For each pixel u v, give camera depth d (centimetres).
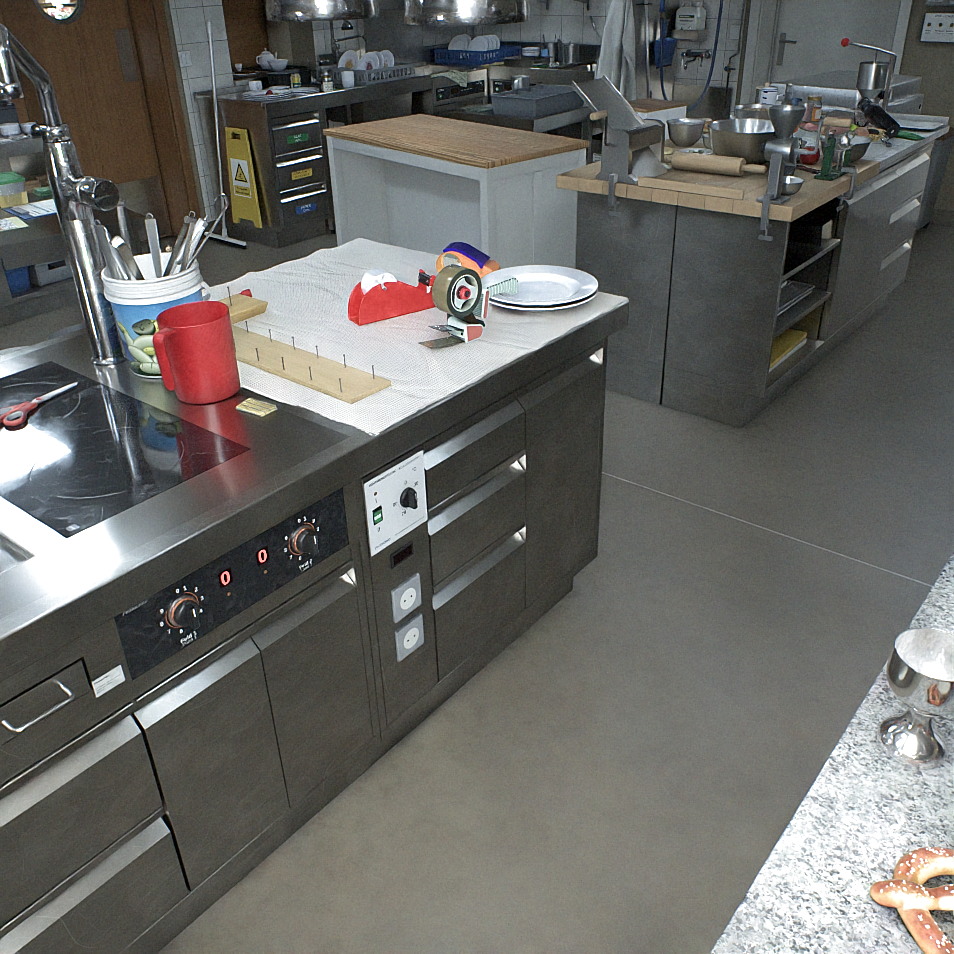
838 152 353.8
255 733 172.3
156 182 610.2
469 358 197.5
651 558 285.6
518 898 184.7
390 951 175.7
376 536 183.0
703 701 231.3
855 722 103.3
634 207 350.4
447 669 220.2
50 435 171.1
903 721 98.6
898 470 328.7
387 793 208.6
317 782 192.4
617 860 191.8
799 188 313.6
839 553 285.3
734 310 341.5
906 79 510.9
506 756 217.3
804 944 80.6
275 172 569.6
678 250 346.0
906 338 436.2
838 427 358.8
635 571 279.9
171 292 184.3
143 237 614.7
